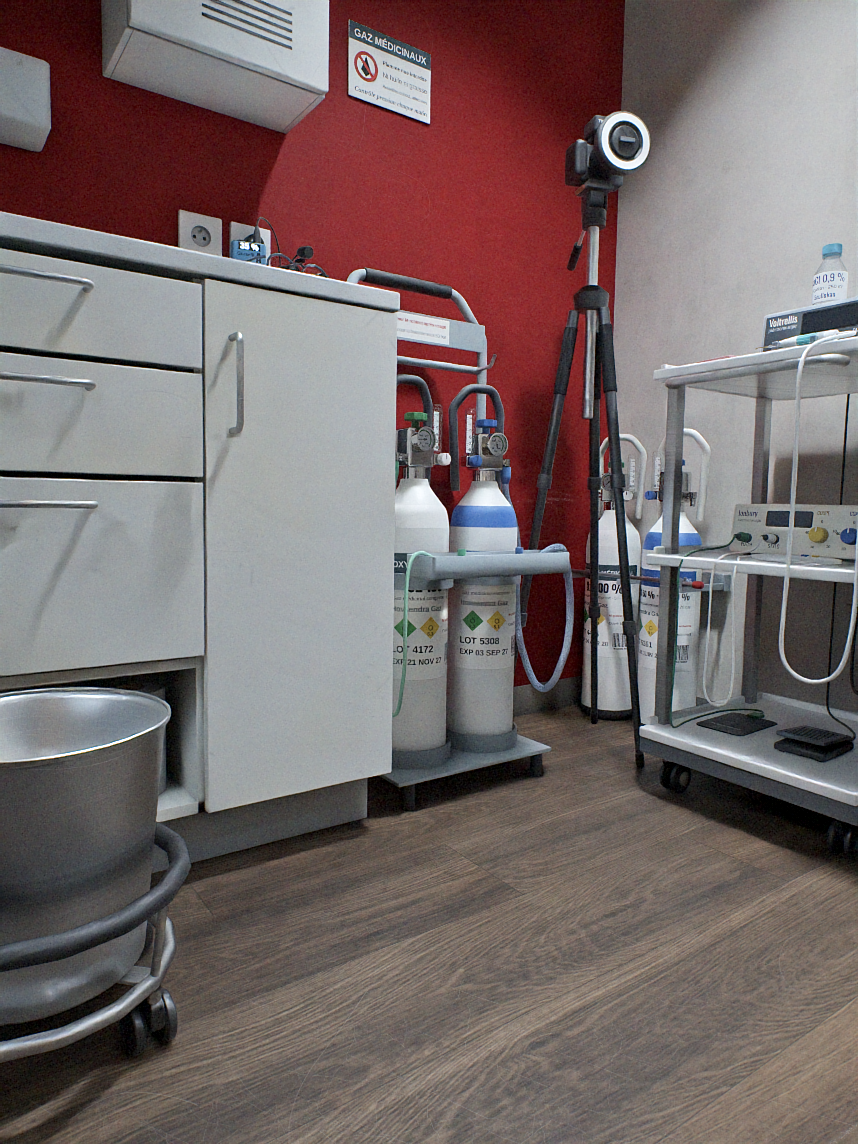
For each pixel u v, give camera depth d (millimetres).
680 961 930
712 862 1190
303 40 1326
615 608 1934
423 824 1314
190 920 1003
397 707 1349
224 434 1065
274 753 1146
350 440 1181
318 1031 797
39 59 1164
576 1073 744
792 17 1657
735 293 1790
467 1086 725
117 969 739
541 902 1063
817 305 1356
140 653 1022
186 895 1066
